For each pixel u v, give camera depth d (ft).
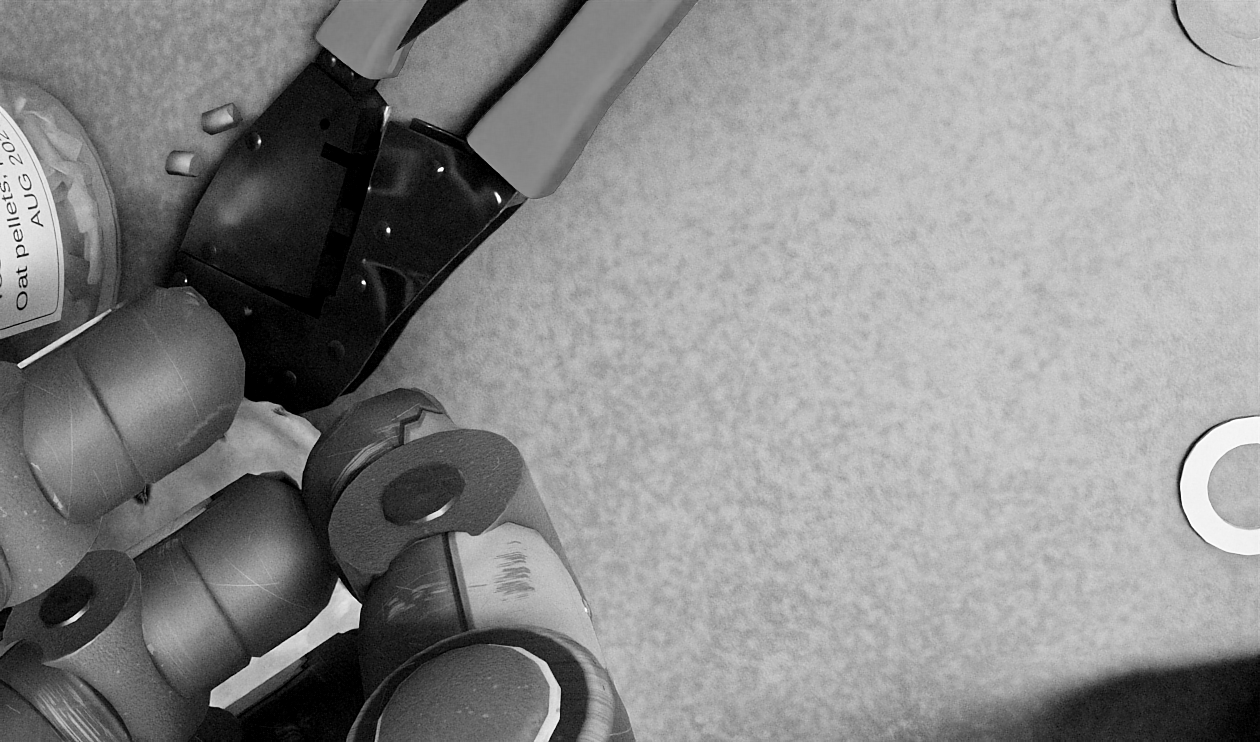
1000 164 1.049
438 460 0.541
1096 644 1.126
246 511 0.546
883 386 1.081
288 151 0.972
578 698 0.423
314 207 0.981
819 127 1.041
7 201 0.884
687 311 1.067
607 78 0.962
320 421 1.079
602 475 1.092
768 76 1.033
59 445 0.457
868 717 1.136
